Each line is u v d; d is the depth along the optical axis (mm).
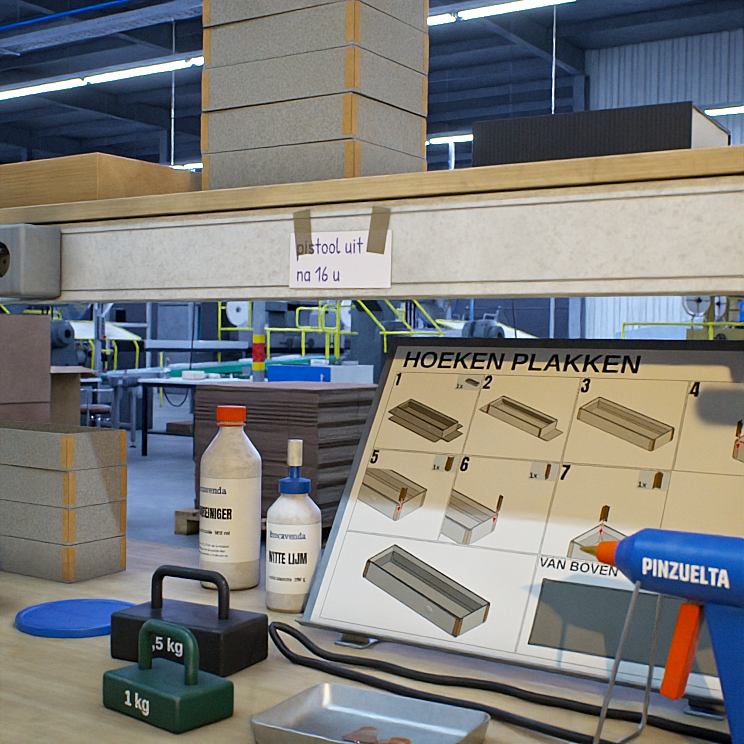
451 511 1005
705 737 762
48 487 1238
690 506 897
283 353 16998
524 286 875
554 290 861
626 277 829
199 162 17403
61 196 1218
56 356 13122
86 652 955
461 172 900
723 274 789
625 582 891
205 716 774
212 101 1089
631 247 826
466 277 904
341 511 1066
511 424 1020
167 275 1089
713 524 880
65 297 1171
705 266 796
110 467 1272
